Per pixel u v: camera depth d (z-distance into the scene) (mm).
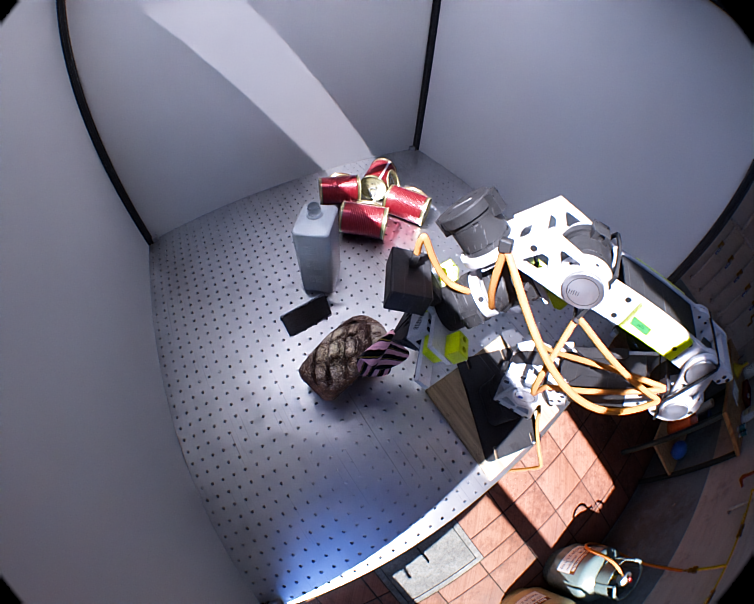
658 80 224
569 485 1085
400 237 741
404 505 395
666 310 161
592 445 1202
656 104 264
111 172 471
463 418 475
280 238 722
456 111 785
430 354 310
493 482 414
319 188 804
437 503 396
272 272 656
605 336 593
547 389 304
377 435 465
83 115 313
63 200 262
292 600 277
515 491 1103
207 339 548
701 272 1014
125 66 315
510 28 447
